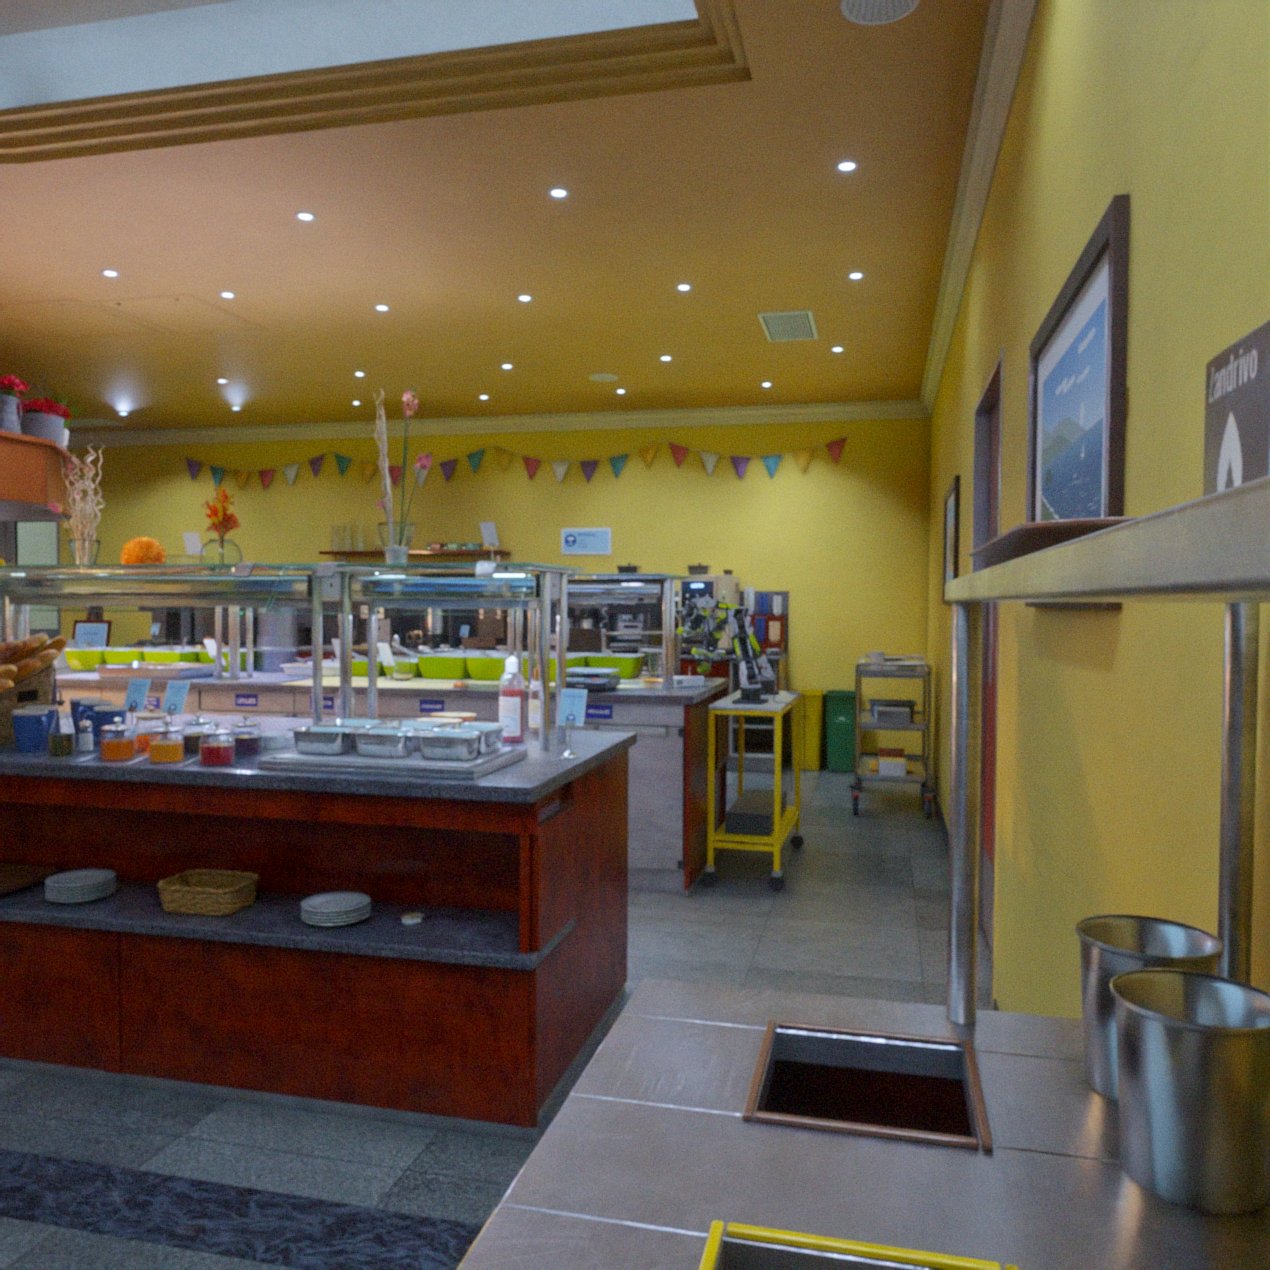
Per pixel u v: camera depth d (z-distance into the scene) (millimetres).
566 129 3449
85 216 4260
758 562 8405
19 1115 2584
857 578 8221
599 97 3232
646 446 8598
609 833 3176
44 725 2888
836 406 8160
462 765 2534
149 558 5420
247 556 9521
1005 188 3150
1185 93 1245
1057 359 2096
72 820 3108
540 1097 2557
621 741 3228
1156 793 1335
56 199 4080
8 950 2816
